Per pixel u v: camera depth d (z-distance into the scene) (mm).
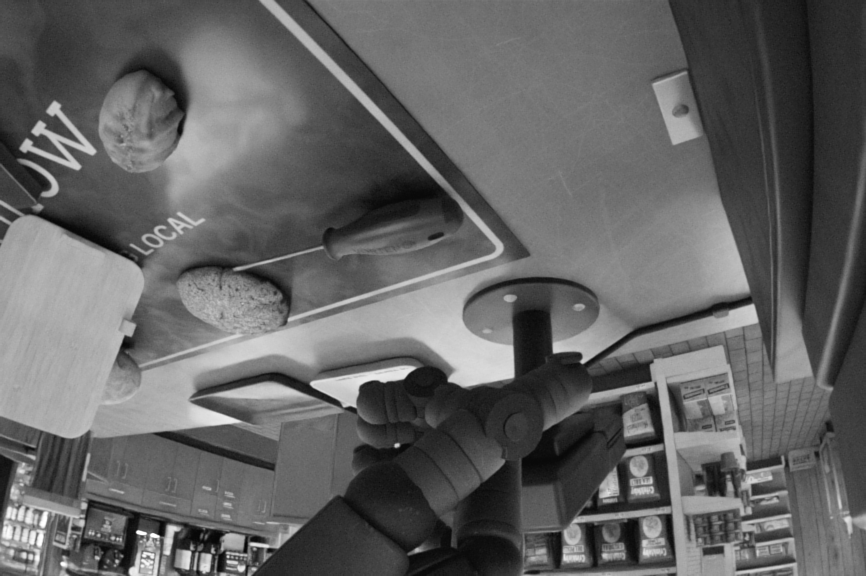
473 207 274
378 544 103
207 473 5055
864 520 107
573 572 2848
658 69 191
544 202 269
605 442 320
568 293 340
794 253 118
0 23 168
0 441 1773
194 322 413
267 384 532
